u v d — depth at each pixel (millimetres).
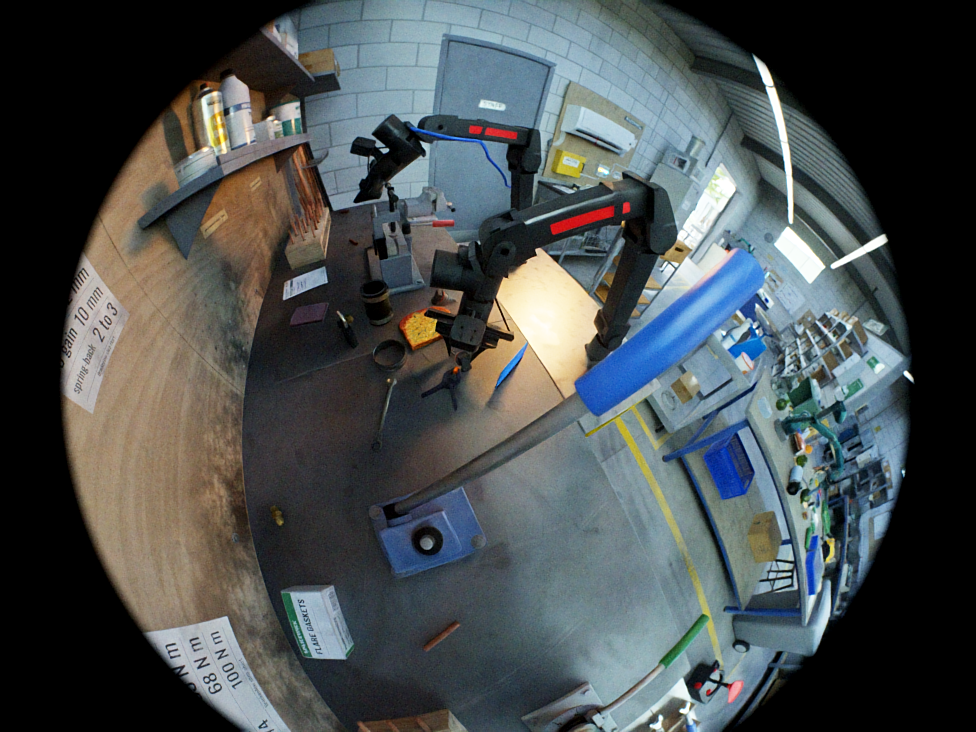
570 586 303
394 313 544
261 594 183
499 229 276
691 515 1230
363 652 193
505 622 262
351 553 284
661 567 1028
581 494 393
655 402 1471
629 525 368
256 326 461
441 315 426
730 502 1095
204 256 228
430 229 802
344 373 442
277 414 369
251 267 433
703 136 1312
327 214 712
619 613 273
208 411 240
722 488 1099
